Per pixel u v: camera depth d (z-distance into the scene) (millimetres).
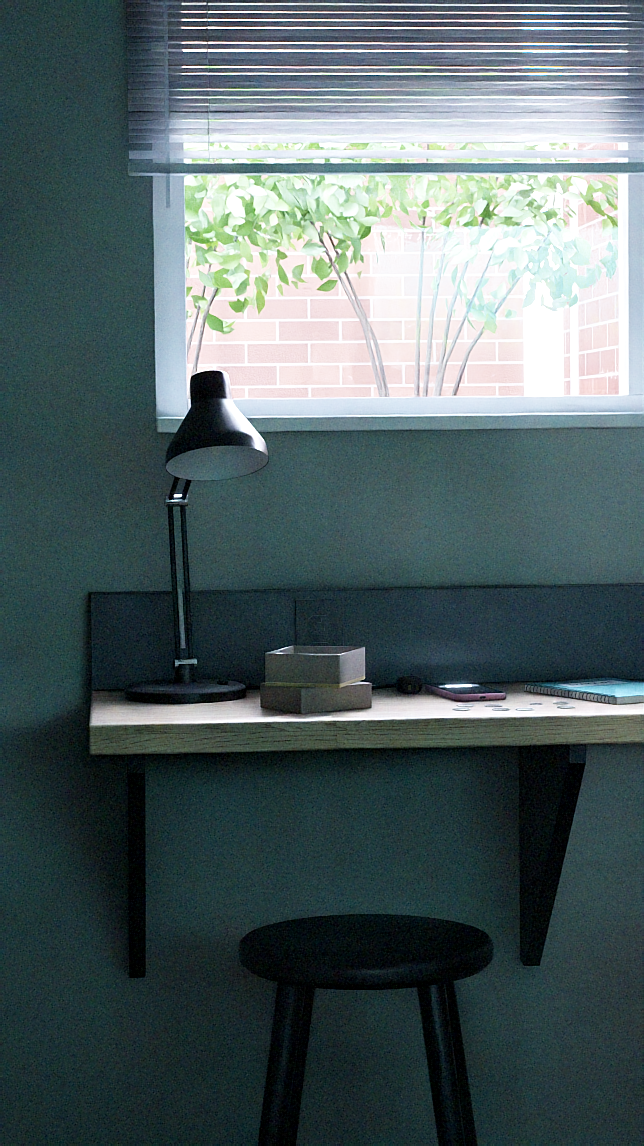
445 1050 3018
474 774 3610
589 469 3599
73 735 3556
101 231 3518
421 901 3614
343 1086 3620
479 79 3517
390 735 3141
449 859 3614
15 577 3535
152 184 3520
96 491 3538
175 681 3407
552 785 3336
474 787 3611
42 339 3519
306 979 2990
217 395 3180
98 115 3508
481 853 3618
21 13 3491
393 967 2974
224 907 3589
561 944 3636
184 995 3591
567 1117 3652
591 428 3596
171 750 3117
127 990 3584
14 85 3496
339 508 3570
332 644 3531
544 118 3525
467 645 3553
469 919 3622
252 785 3582
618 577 3612
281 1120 3032
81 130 3507
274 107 3500
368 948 3083
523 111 3519
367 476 3571
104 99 3508
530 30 3530
